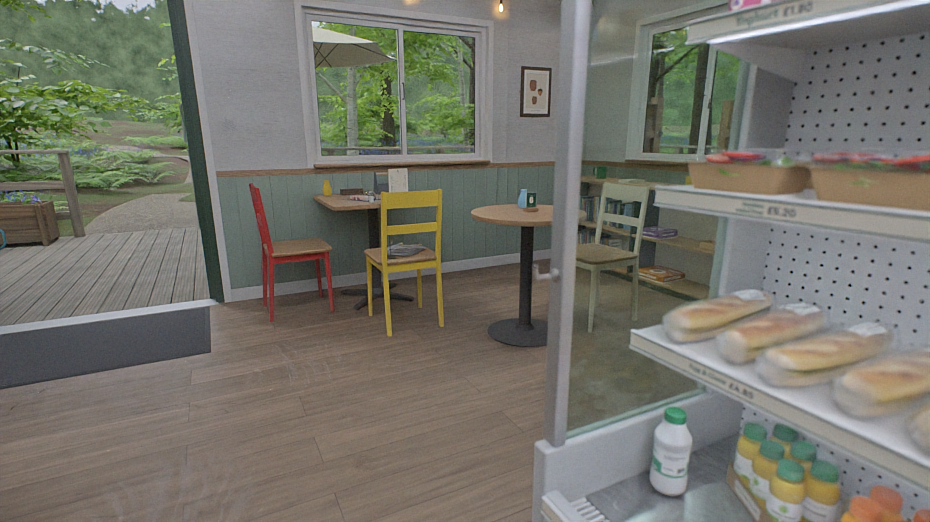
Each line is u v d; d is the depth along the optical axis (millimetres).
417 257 3018
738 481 1016
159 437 1994
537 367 2579
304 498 1653
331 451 1898
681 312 909
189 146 3389
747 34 801
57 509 1617
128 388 2382
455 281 4112
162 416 2142
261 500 1646
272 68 3411
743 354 818
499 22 4094
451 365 2604
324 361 2655
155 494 1678
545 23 4290
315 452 1892
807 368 735
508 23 4132
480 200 4385
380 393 2323
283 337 2975
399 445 1932
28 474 1785
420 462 1831
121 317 3316
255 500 1646
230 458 1861
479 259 4516
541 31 4290
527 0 4164
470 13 3964
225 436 1997
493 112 4253
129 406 2224
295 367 2588
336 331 3063
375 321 3227
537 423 2077
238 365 2614
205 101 3271
